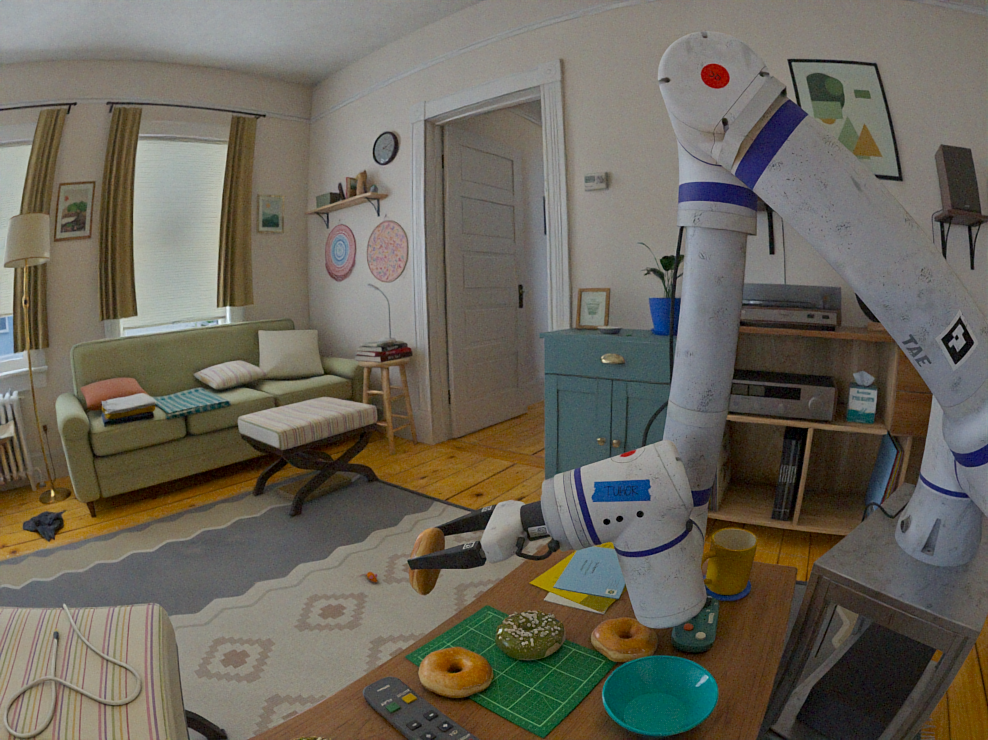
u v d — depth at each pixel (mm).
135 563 1358
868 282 379
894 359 1221
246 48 2485
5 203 1510
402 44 2769
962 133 1062
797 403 1455
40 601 895
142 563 1371
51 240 1887
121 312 2357
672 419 632
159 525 1700
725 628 599
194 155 2691
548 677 543
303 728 424
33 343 1800
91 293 2203
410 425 3001
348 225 3267
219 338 2814
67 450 1515
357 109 3091
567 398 2007
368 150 3062
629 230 2123
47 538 1309
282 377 2888
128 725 341
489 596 748
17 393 1711
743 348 1867
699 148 476
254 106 2997
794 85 1523
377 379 3276
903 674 496
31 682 294
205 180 2808
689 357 602
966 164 981
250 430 2026
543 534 569
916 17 1002
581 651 593
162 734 360
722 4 1613
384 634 1209
